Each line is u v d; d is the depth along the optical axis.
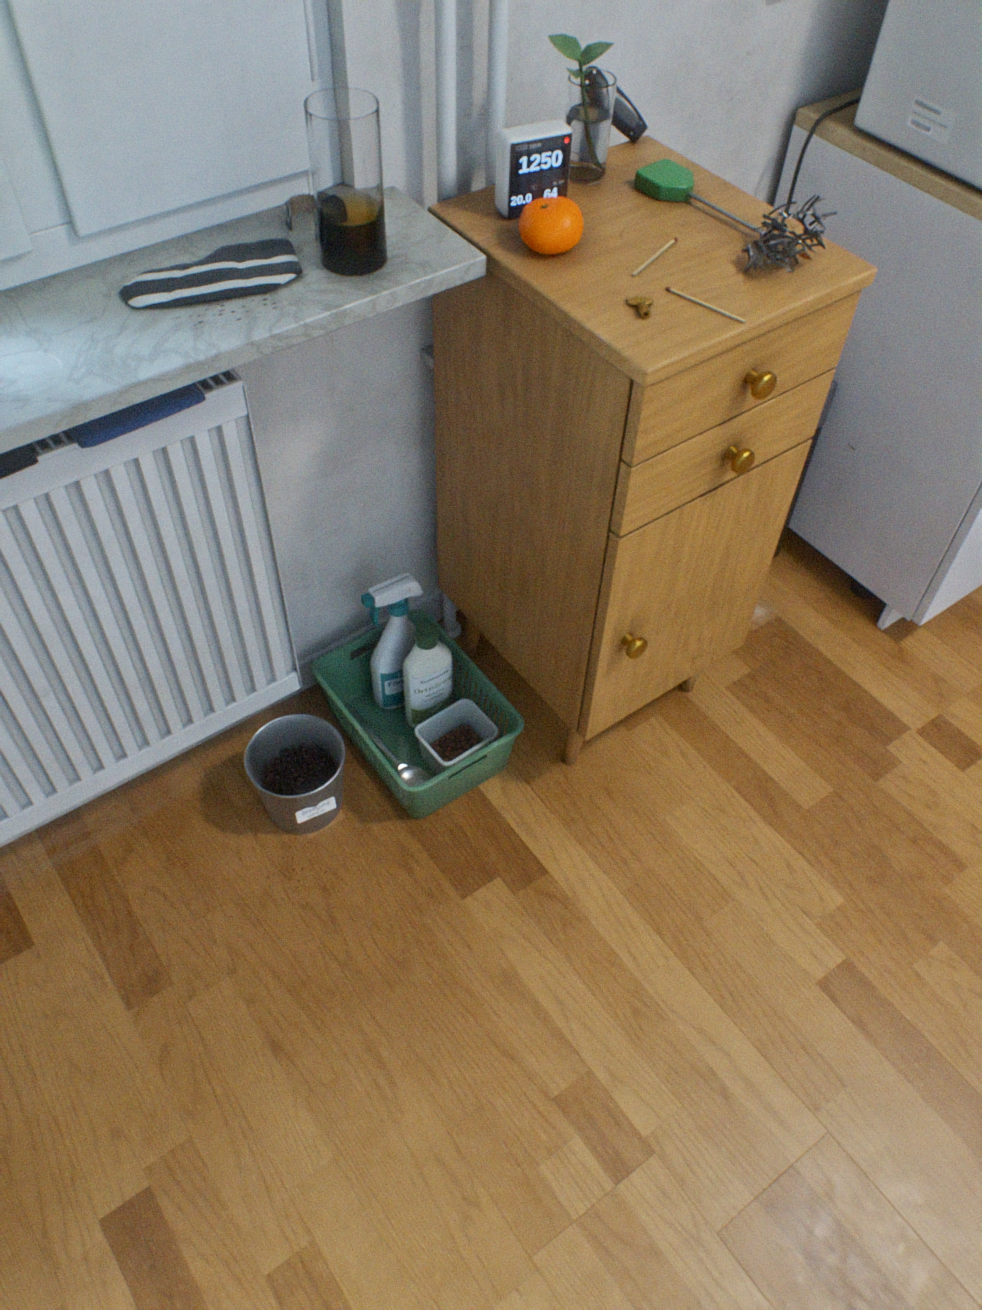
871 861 1.577
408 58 1.133
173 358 0.996
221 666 1.449
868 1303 1.210
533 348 1.164
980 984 1.459
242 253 1.104
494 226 1.177
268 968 1.445
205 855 1.553
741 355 1.103
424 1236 1.241
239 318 1.040
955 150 1.376
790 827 1.611
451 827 1.594
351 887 1.526
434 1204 1.263
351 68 1.101
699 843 1.588
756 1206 1.272
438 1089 1.349
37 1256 1.217
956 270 1.441
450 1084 1.353
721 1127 1.329
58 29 0.931
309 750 1.581
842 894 1.541
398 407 1.467
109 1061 1.359
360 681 1.731
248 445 1.222
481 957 1.464
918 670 1.818
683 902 1.526
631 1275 1.221
